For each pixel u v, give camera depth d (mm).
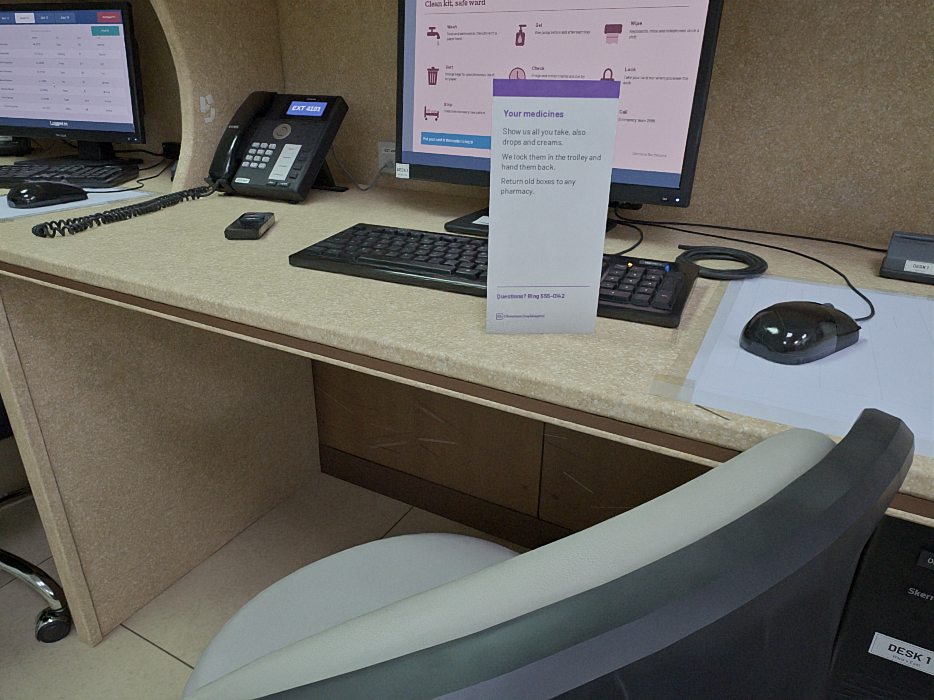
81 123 1393
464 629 188
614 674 174
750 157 949
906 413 438
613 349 534
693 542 215
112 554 1171
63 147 1743
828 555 221
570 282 546
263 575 1344
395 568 620
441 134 932
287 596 590
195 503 1325
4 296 921
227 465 1384
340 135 1290
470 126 907
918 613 478
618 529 223
